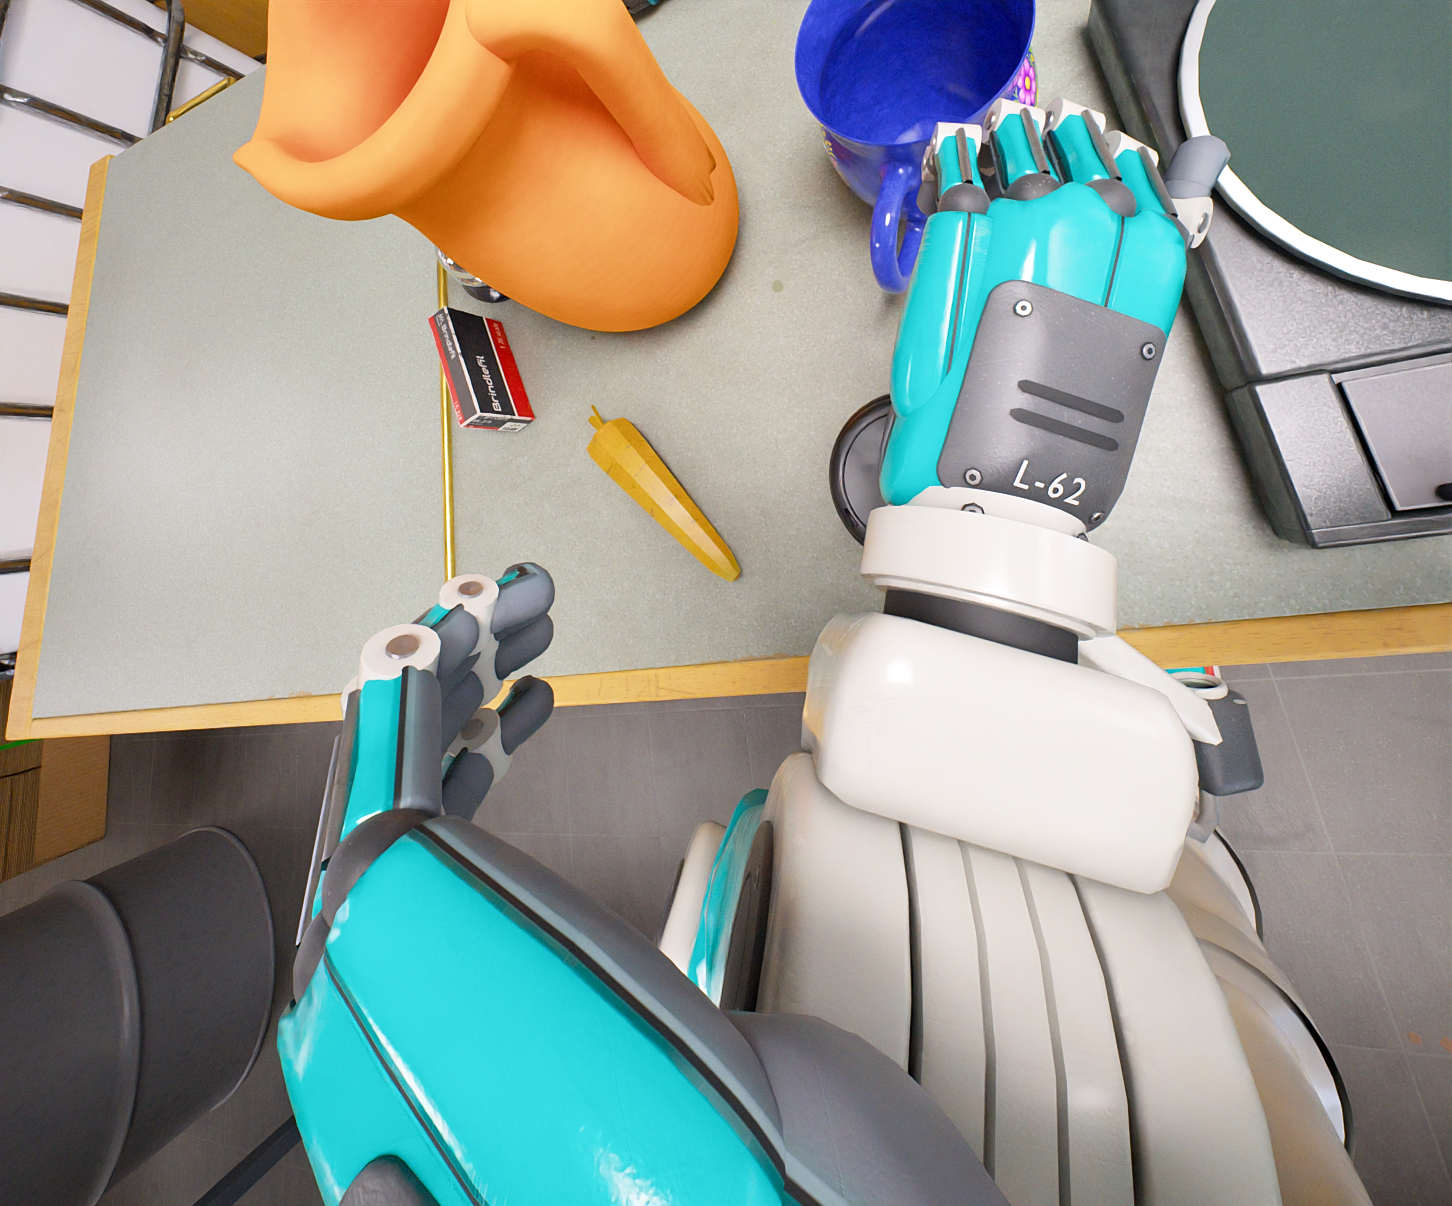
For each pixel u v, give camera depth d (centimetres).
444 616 8.6
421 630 8.3
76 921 140.2
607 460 36.8
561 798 135.8
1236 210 25.4
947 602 10.1
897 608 10.8
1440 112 23.1
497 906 5.2
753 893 9.1
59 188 99.7
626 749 132.2
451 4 19.4
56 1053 124.0
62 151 100.8
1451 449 22.1
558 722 139.6
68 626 60.4
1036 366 10.8
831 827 8.7
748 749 122.5
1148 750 8.4
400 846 5.6
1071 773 8.5
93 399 66.9
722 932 16.7
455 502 44.5
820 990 7.2
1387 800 87.4
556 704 38.4
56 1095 121.9
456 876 5.4
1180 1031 7.3
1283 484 23.9
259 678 48.8
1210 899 36.4
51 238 98.0
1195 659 26.8
